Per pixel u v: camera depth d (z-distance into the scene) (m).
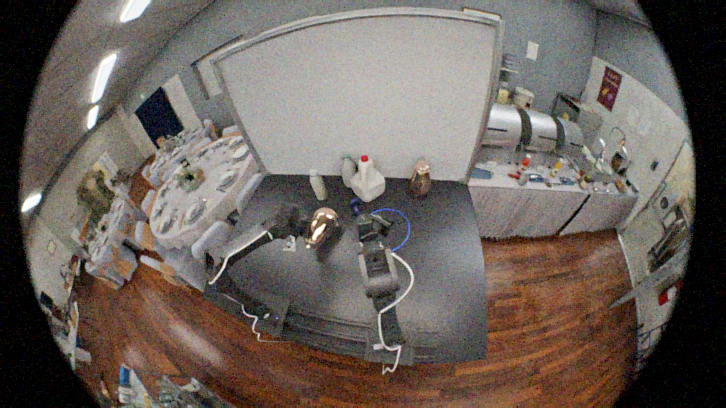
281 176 1.374
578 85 1.603
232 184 1.655
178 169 2.129
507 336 0.998
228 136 2.675
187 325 1.268
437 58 0.644
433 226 0.942
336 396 0.912
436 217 0.976
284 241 0.990
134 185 3.998
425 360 0.503
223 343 1.199
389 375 1.017
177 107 3.701
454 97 0.758
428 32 0.568
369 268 0.485
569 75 1.592
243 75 0.819
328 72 0.783
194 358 1.003
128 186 3.922
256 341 1.256
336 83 0.822
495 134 1.211
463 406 0.668
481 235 1.697
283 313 0.688
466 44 0.560
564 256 1.274
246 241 0.505
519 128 1.131
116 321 0.899
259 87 0.874
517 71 1.926
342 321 0.660
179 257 1.428
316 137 1.087
